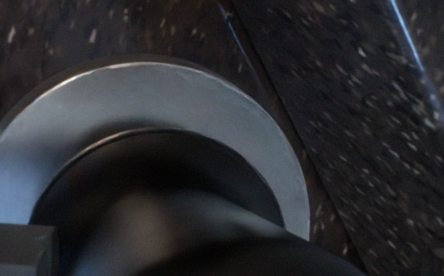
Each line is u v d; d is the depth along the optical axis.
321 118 0.268
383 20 0.224
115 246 0.140
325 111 0.265
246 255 0.118
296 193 0.202
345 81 0.250
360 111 0.253
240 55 0.273
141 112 0.194
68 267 0.168
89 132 0.193
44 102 0.190
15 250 0.125
